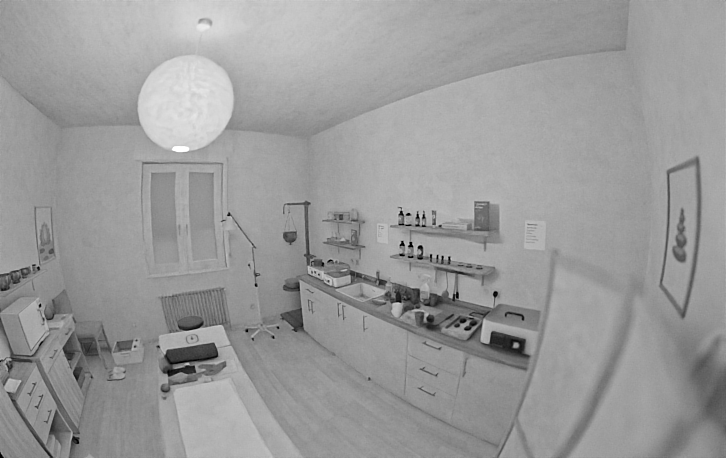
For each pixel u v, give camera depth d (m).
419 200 2.405
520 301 1.680
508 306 1.516
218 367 1.440
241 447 0.789
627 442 0.104
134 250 2.237
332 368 2.466
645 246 0.961
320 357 2.679
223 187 3.114
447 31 1.278
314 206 3.897
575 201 1.364
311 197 3.958
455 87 2.012
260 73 1.742
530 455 0.515
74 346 1.055
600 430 0.220
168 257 2.676
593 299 0.474
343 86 2.157
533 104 1.523
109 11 0.496
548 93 1.419
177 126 0.854
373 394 2.035
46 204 1.138
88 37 0.551
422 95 2.289
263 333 3.146
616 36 0.793
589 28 0.854
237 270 3.272
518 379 1.149
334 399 1.949
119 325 1.967
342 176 3.312
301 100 2.424
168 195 2.673
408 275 2.544
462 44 1.405
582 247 1.329
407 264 2.549
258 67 1.641
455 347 1.460
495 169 1.821
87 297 1.664
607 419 0.216
